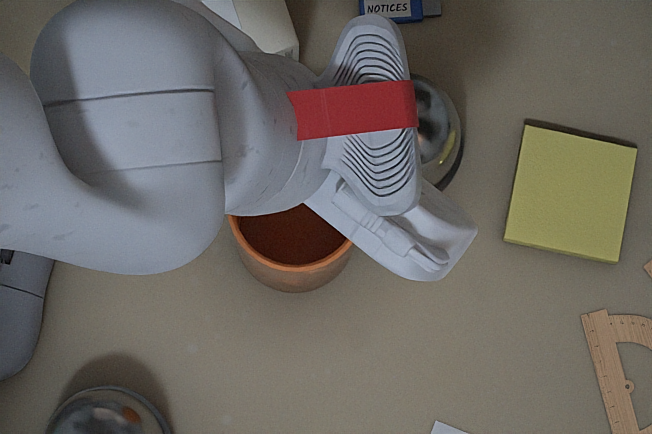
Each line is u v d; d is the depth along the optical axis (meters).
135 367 1.113
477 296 1.126
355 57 0.797
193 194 0.642
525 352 1.120
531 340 1.121
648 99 1.153
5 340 1.078
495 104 1.150
